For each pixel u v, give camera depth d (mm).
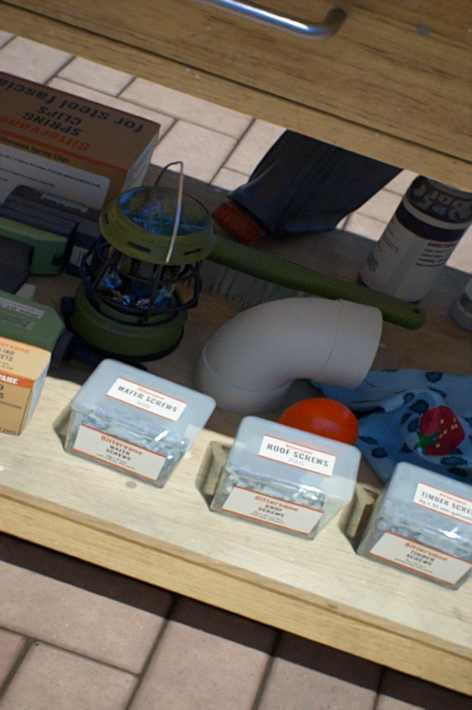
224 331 1072
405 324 1178
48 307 1058
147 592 1160
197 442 1054
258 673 1119
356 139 627
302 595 960
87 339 1106
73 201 1174
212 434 1067
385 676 1157
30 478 969
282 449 957
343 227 1806
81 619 1115
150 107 1937
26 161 1204
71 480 979
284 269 1185
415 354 1246
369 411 1151
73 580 1148
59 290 1172
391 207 1885
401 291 1270
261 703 1095
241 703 1087
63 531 994
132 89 1965
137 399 958
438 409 1064
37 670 1059
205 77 623
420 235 1209
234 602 1004
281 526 982
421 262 1236
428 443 1066
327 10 572
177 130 1898
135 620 1130
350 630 988
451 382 1203
